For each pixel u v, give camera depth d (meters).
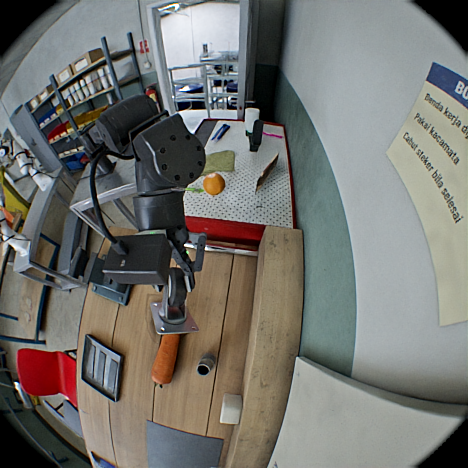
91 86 0.842
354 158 0.194
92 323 0.399
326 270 0.264
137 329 0.412
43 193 0.862
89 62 0.579
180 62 7.568
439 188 0.061
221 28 5.133
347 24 0.080
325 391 0.131
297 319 0.317
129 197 1.763
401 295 0.097
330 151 0.274
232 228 0.509
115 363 0.342
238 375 0.365
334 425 0.079
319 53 0.231
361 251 0.175
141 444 0.190
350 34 0.092
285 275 0.362
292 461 0.079
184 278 0.263
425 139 0.064
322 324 0.233
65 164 1.828
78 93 0.846
